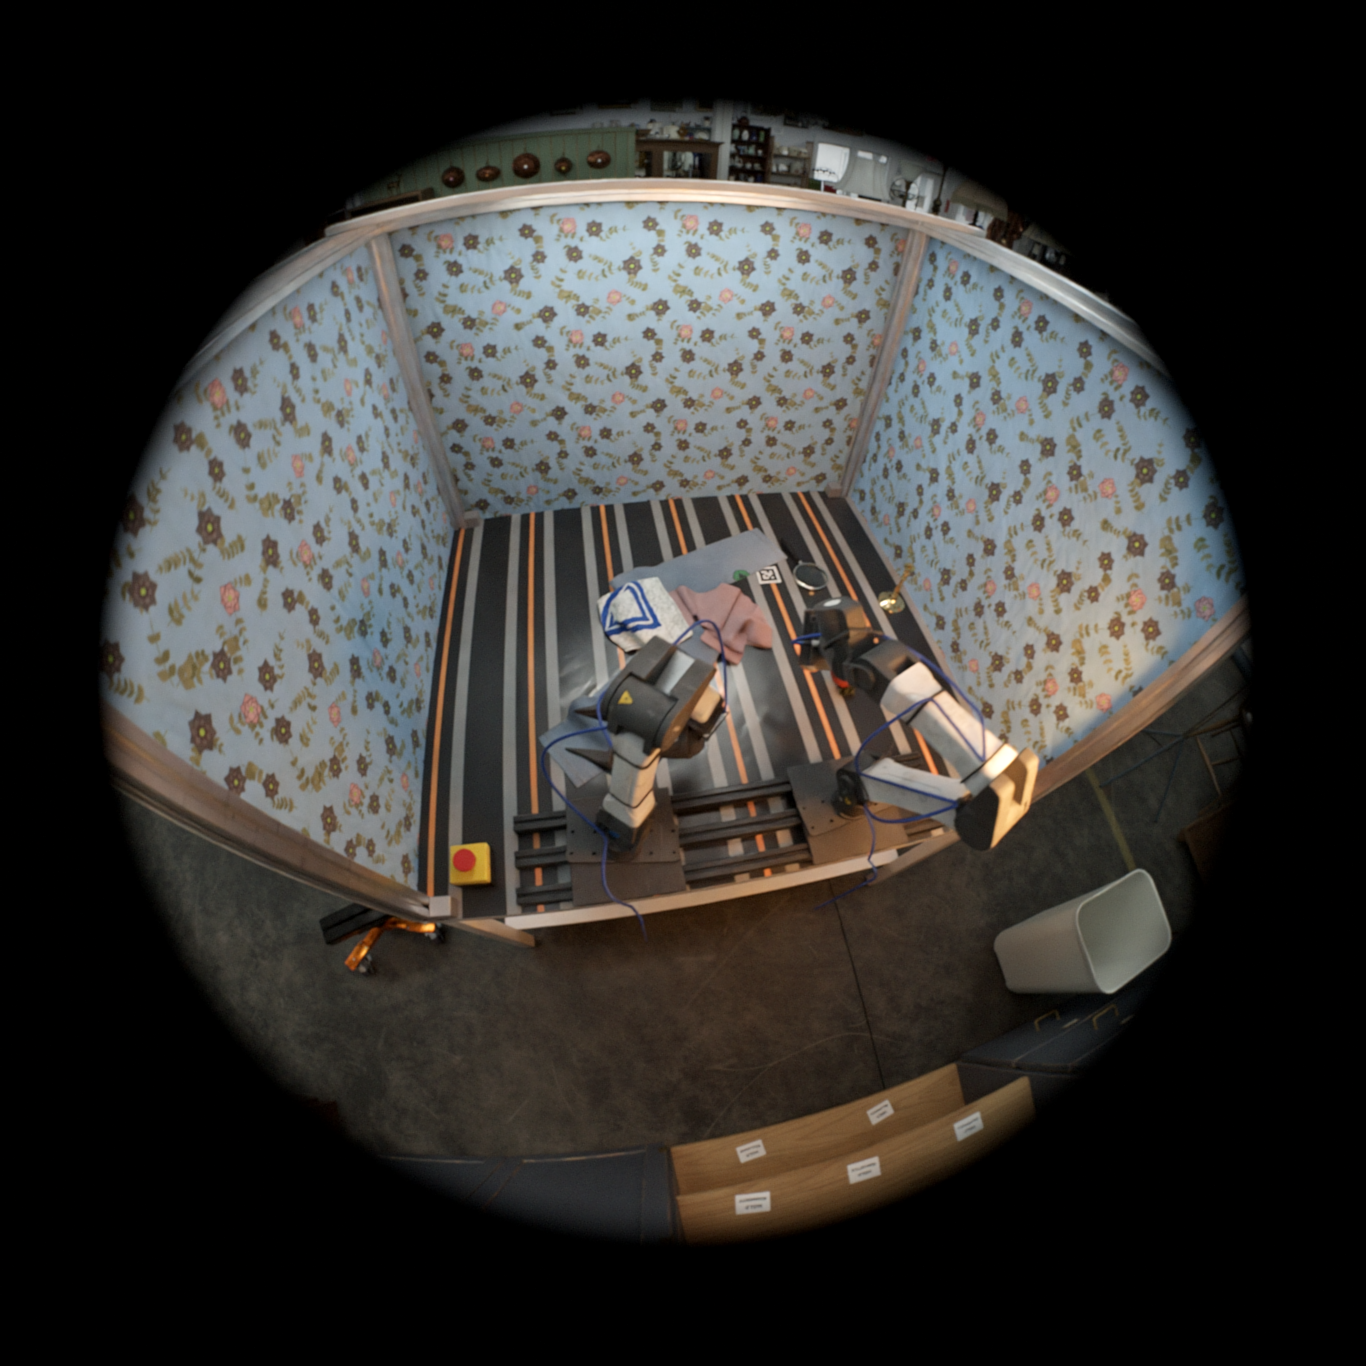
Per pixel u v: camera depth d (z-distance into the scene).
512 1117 1.181
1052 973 1.178
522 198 0.731
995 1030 1.329
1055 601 0.806
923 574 1.221
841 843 0.883
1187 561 0.520
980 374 0.868
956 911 1.577
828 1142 1.086
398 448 0.971
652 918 1.565
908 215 0.687
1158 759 1.923
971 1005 1.387
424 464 1.143
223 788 0.363
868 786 0.781
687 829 0.898
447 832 0.900
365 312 0.761
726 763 1.007
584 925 1.542
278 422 0.526
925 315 0.979
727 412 1.267
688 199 0.780
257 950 1.363
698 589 1.270
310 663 0.605
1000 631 0.969
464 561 1.308
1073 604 0.763
